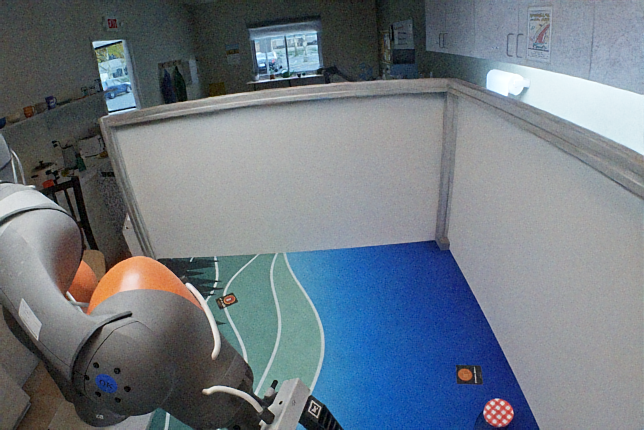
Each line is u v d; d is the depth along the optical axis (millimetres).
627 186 360
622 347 393
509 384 730
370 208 1290
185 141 1159
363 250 1345
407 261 1253
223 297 1150
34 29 2307
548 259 623
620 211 412
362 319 1013
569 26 920
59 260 282
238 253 1381
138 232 1294
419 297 1072
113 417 673
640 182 340
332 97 1099
